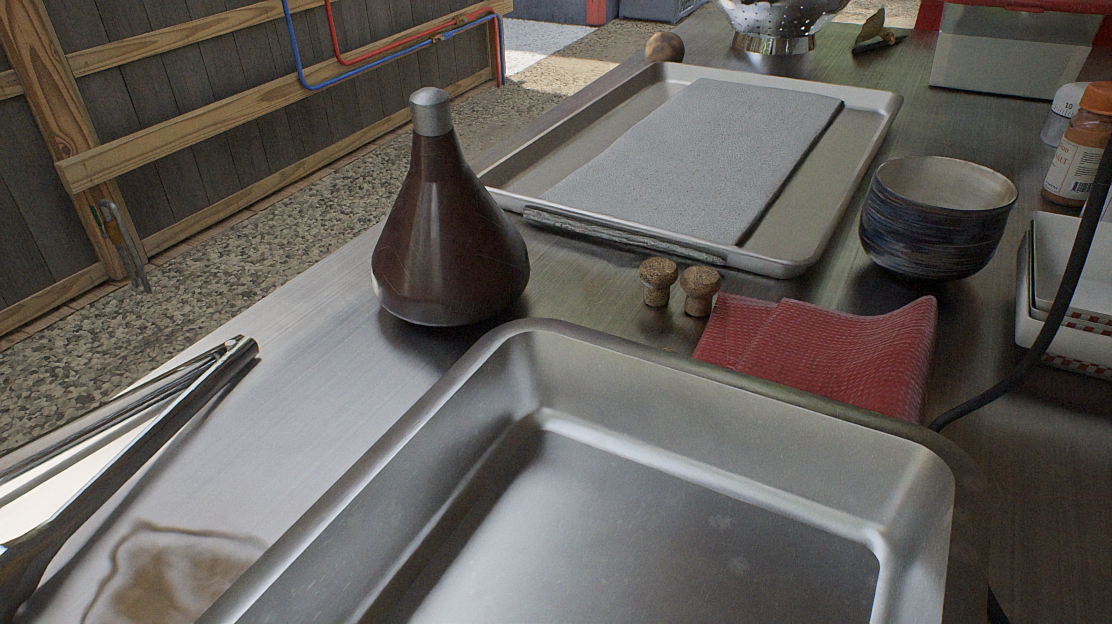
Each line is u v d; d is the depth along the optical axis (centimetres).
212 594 35.3
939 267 52.8
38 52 191.1
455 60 362.4
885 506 36.0
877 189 54.2
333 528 31.0
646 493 39.7
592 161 74.9
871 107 88.0
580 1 483.0
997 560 35.9
